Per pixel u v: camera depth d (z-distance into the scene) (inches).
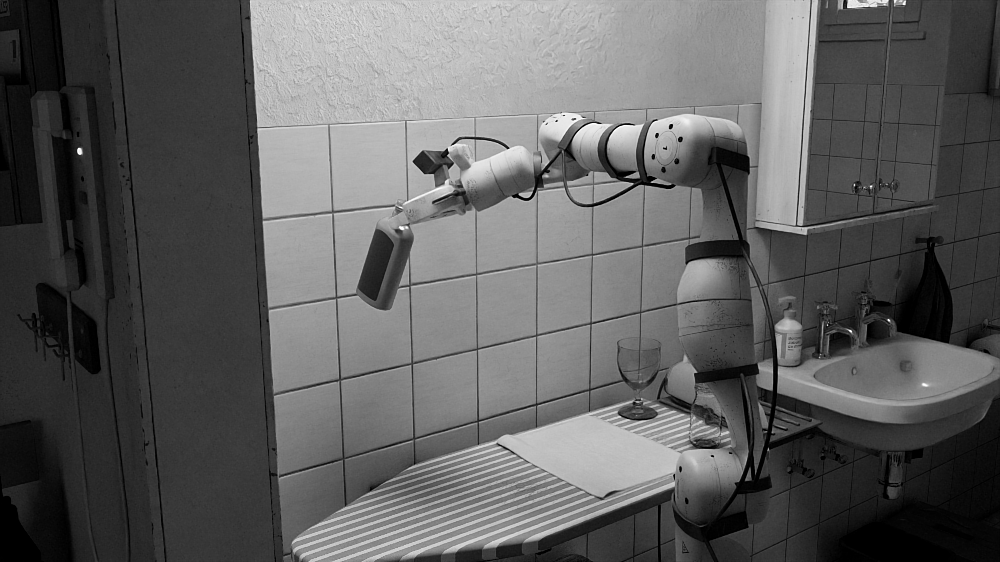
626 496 63.52
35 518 55.84
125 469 43.30
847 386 97.44
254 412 41.05
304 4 60.27
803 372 92.05
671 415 77.90
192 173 37.61
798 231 87.42
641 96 79.44
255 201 39.40
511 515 60.96
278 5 59.26
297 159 61.66
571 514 61.05
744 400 44.39
